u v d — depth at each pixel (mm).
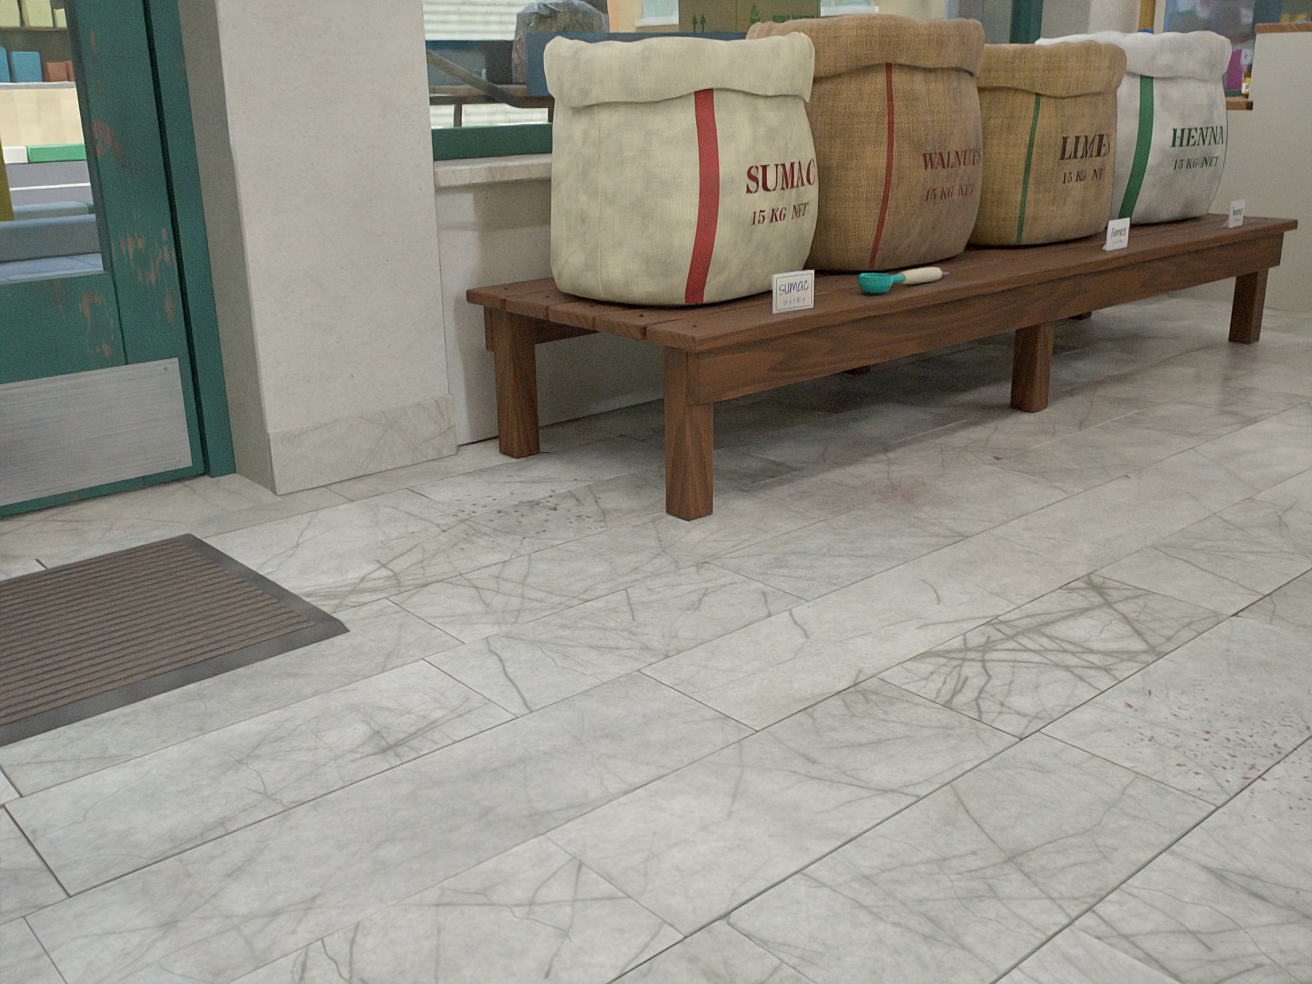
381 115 1895
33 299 1765
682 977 888
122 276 1836
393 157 1923
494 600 1526
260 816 1089
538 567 1624
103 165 1785
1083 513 1787
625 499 1875
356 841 1051
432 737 1214
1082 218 2414
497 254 2121
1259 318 2822
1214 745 1177
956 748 1179
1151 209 2638
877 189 2036
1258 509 1791
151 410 1906
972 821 1065
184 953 921
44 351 1789
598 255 1828
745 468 2010
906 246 2101
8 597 1534
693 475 1761
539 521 1789
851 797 1103
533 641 1413
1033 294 2172
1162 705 1252
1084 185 2387
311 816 1088
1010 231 2344
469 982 886
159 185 1841
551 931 938
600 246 1824
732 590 1543
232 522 1805
